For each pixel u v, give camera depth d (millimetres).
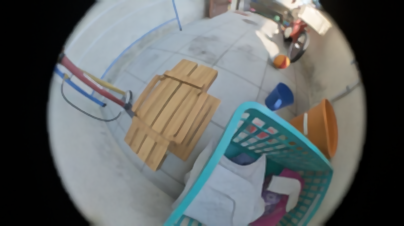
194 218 168
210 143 253
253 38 623
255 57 519
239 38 599
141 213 116
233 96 421
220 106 406
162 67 481
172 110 286
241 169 226
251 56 519
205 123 366
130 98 375
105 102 423
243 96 422
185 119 284
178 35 614
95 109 343
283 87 326
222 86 436
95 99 302
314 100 370
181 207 77
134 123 254
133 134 261
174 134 252
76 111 129
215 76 342
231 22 759
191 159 342
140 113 283
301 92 450
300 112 402
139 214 107
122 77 481
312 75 407
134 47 467
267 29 811
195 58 497
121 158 286
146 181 286
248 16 1008
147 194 217
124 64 484
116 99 300
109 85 284
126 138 255
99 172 116
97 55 205
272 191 200
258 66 490
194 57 501
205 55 506
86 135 153
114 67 409
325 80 241
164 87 312
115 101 297
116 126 374
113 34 217
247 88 436
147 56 531
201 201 165
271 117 112
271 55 548
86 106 243
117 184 149
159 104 292
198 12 681
